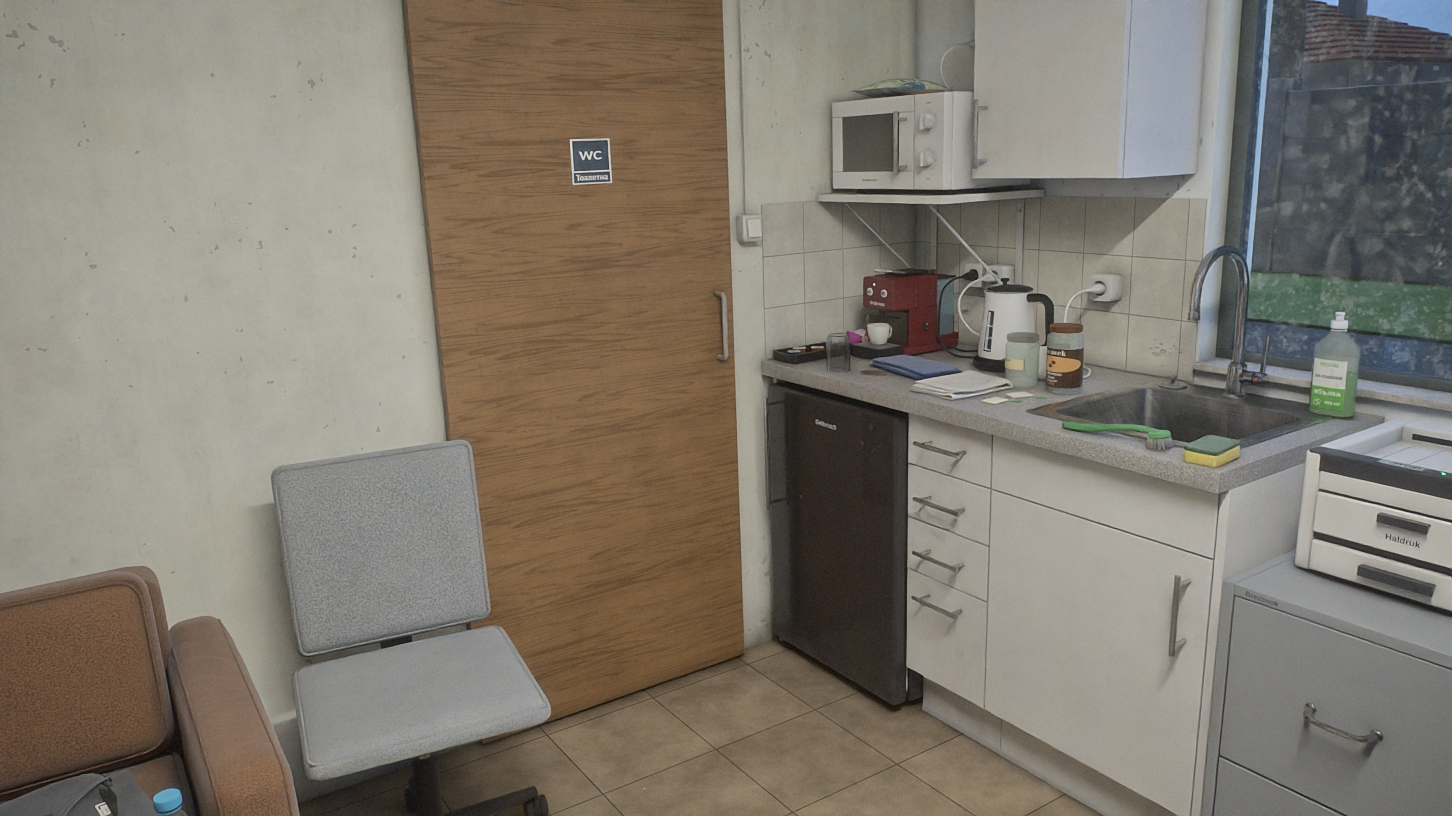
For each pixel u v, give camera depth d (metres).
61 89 1.988
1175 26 2.312
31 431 2.065
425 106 2.338
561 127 2.526
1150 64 2.287
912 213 3.259
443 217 2.408
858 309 3.209
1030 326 2.750
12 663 1.795
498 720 2.003
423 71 2.321
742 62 2.806
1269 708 1.852
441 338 2.458
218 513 2.291
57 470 2.103
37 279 2.024
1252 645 1.860
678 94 2.686
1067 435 2.140
